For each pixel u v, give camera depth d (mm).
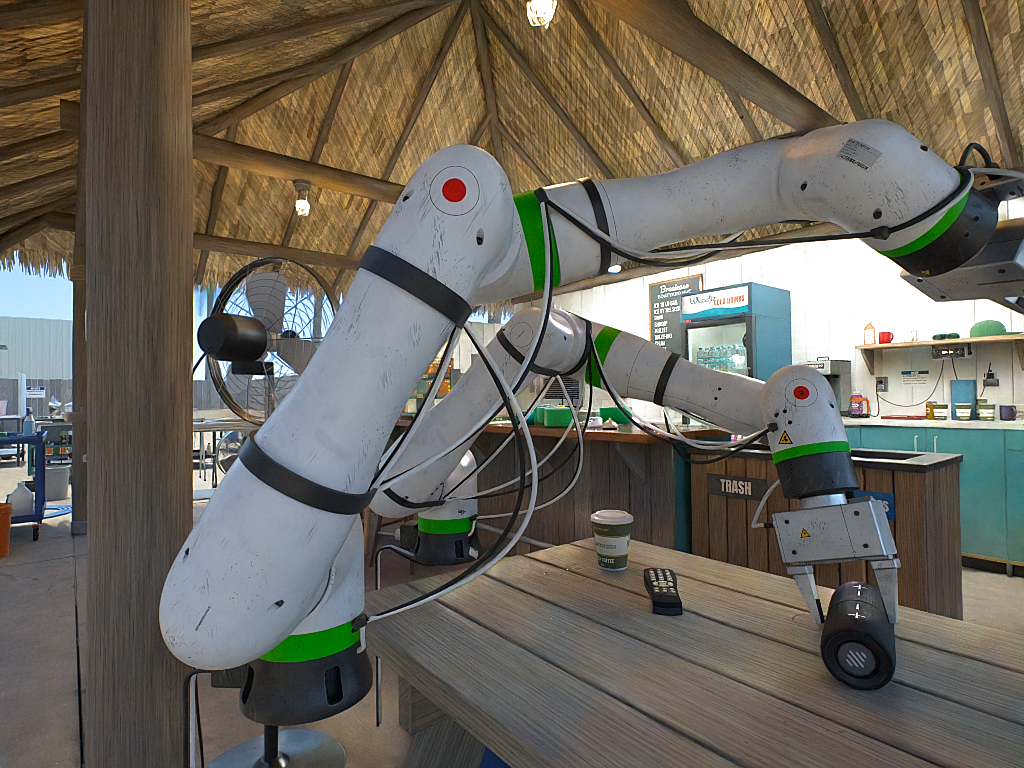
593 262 678
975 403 3604
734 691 674
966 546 3408
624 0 2043
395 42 4669
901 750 567
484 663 753
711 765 541
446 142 5666
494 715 630
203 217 5391
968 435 3402
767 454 2467
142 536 1040
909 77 3766
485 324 7466
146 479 1045
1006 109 3685
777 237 5044
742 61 2505
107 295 1030
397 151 5433
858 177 553
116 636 1021
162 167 1075
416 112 5155
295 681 625
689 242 5981
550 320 936
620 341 1052
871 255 4355
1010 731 589
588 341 1050
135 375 1039
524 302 7821
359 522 698
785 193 653
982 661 746
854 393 4448
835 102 4096
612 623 879
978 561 3418
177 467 1090
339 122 5097
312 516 467
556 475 3433
